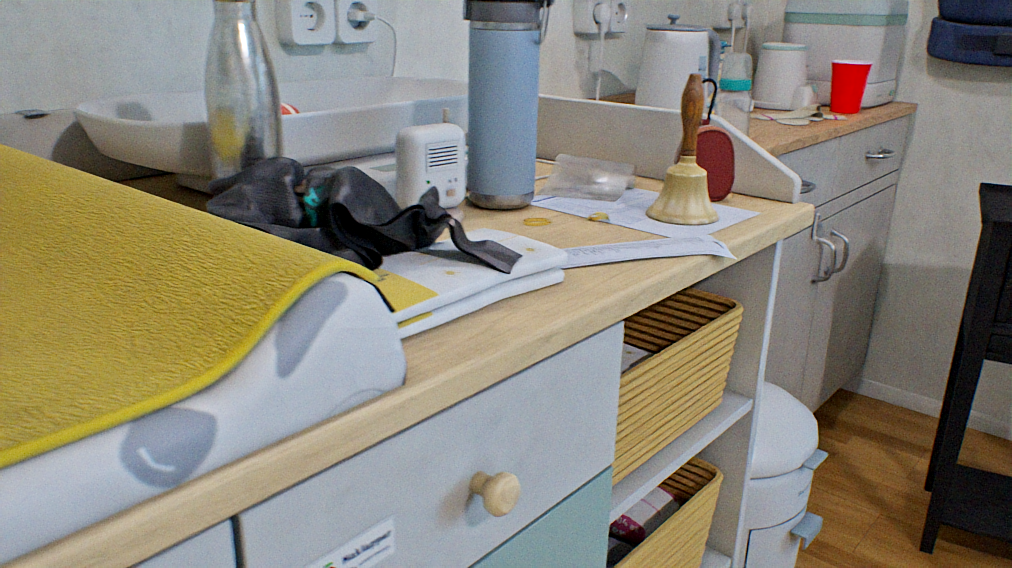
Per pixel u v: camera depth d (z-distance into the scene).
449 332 0.609
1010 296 1.589
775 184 1.016
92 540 0.377
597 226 0.894
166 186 1.032
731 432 1.133
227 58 0.751
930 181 2.240
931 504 1.755
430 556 0.599
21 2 0.938
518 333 0.610
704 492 1.078
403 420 0.520
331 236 0.625
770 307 1.057
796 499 1.294
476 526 0.635
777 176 1.012
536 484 0.688
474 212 0.940
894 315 2.390
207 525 0.423
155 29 1.061
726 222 0.917
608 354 0.730
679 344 0.917
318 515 0.502
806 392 2.082
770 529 1.283
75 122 0.992
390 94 1.286
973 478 1.919
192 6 1.092
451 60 1.479
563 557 0.754
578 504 0.752
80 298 0.534
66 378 0.435
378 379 0.508
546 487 0.702
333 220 0.615
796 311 1.878
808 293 1.913
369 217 0.639
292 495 0.482
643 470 0.927
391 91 1.286
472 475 0.615
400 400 0.515
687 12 2.067
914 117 2.227
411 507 0.569
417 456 0.561
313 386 0.467
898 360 2.413
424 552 0.592
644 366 0.863
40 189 0.678
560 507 0.728
